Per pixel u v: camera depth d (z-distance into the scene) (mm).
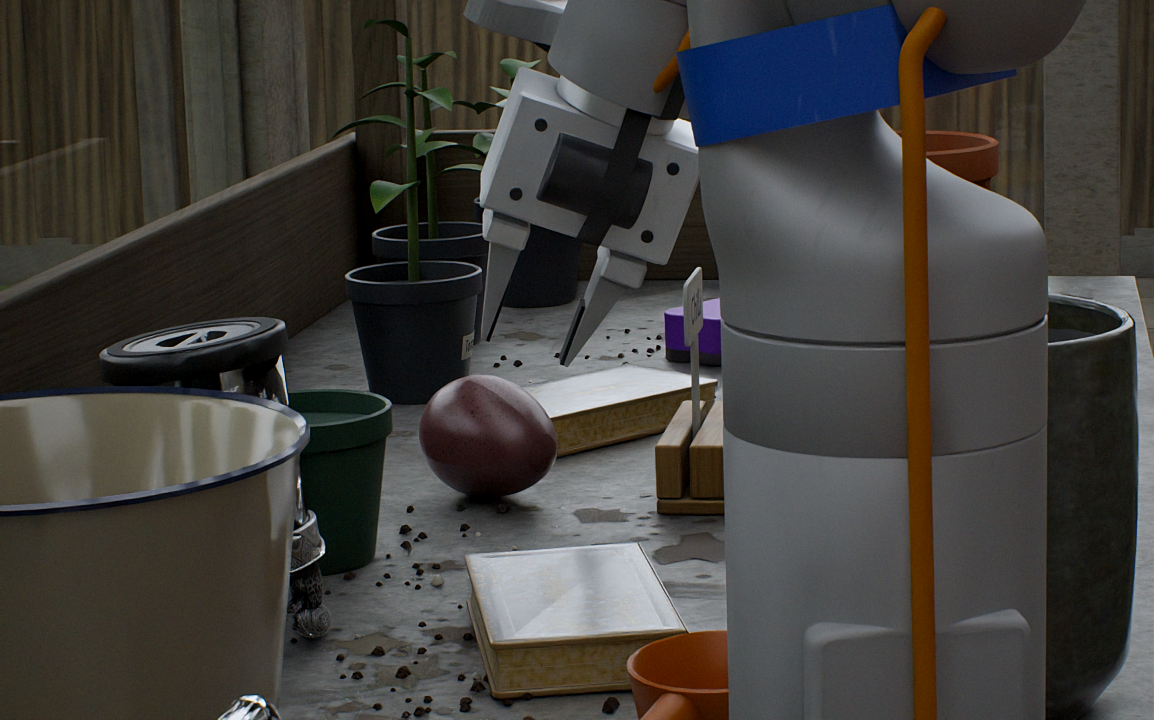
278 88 1954
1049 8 659
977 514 690
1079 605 886
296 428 866
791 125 676
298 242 1716
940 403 680
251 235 1612
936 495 685
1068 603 883
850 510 687
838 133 708
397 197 1861
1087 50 1860
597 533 1196
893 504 685
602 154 1179
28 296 1250
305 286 1733
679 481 1219
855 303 675
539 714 949
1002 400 688
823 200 682
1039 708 723
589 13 1157
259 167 1933
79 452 929
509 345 1655
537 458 1233
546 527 1210
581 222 1198
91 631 782
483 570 1058
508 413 1235
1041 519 713
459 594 1106
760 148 686
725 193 687
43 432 927
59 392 930
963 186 715
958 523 688
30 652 780
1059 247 1892
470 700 960
